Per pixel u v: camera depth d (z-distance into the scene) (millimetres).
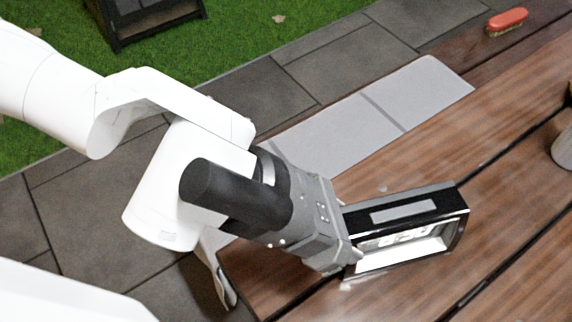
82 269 1369
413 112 1133
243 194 295
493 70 1252
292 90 1850
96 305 74
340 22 2133
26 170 1611
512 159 676
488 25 1325
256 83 1880
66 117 313
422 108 1141
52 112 314
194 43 2069
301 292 553
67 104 312
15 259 1390
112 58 2012
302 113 1767
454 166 670
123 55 2007
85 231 1451
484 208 623
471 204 628
